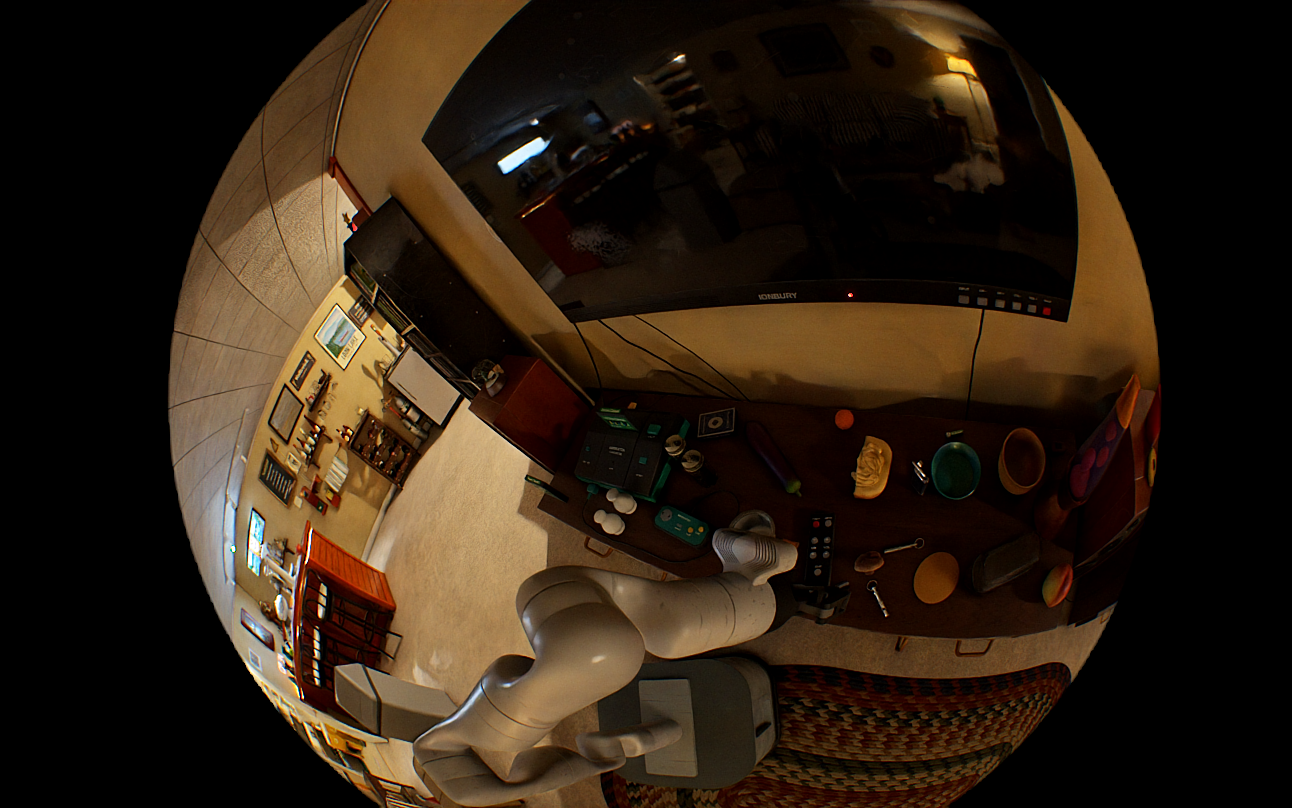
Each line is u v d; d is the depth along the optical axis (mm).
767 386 893
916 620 369
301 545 1409
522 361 1073
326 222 1098
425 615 1695
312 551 1403
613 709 694
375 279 795
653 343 958
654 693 688
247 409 1053
